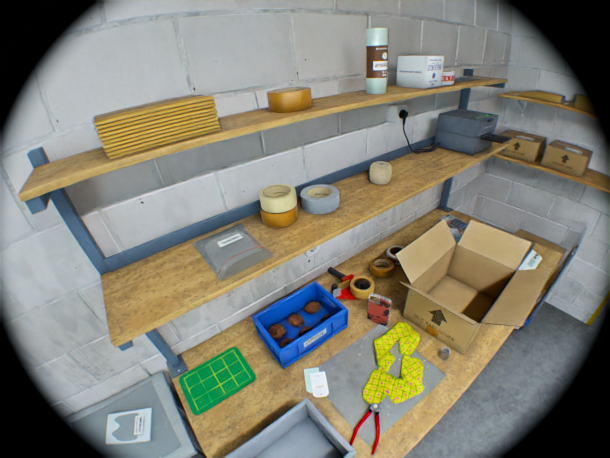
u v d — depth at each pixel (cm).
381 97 73.7
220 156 78.2
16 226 54.3
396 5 88.8
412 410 78.0
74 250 65.2
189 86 65.4
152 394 91.2
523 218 195.9
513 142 159.2
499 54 146.3
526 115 165.0
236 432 76.6
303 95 62.6
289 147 91.4
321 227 76.5
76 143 55.9
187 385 90.1
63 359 74.2
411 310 102.6
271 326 104.2
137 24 52.1
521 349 172.4
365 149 113.1
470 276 114.7
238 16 63.4
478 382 158.6
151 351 94.0
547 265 122.8
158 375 97.7
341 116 97.8
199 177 77.8
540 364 160.0
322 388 86.7
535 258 123.2
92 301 73.5
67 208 55.7
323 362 95.0
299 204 89.0
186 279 62.7
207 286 60.2
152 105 49.4
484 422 137.2
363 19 84.2
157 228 76.5
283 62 76.1
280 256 67.1
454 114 115.6
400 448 69.1
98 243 68.3
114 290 61.0
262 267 64.2
